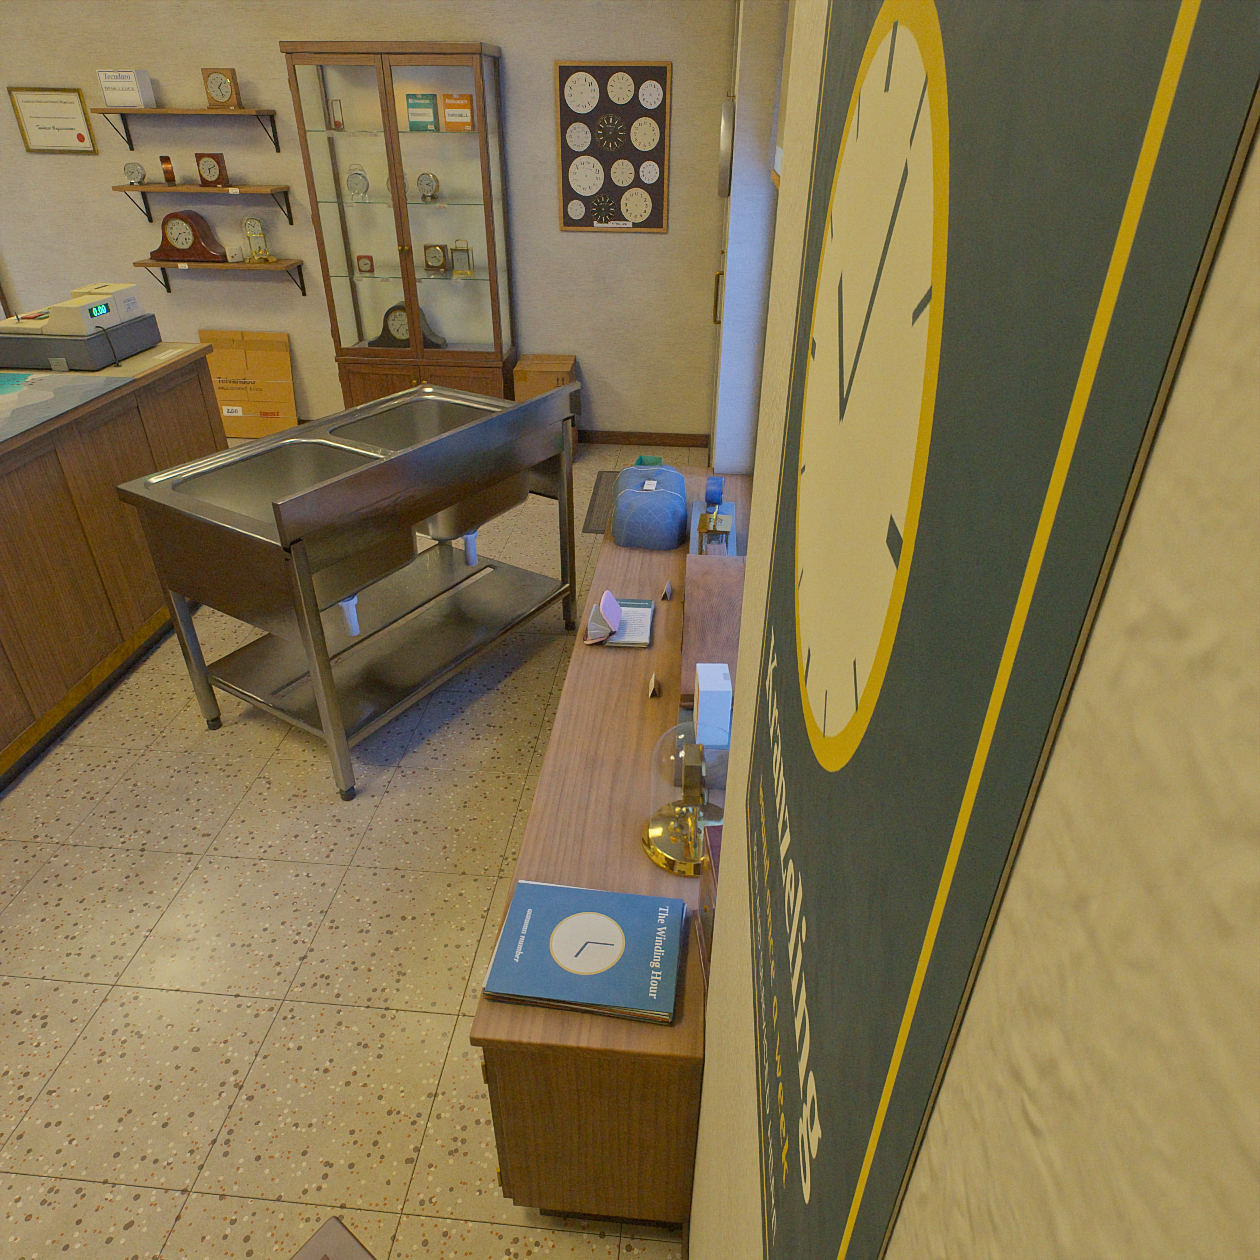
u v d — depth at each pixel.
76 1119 1.692
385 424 2.968
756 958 0.517
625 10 3.969
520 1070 1.279
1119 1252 0.095
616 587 2.376
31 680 2.520
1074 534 0.113
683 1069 1.241
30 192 4.622
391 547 2.460
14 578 2.437
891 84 0.249
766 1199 0.404
